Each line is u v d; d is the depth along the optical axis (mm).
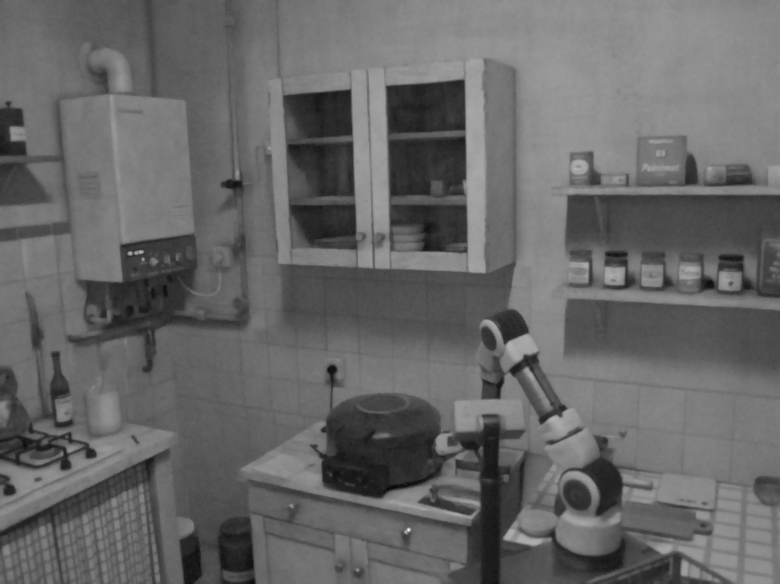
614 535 1645
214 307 3187
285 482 2440
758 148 2110
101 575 2326
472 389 2675
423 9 2519
